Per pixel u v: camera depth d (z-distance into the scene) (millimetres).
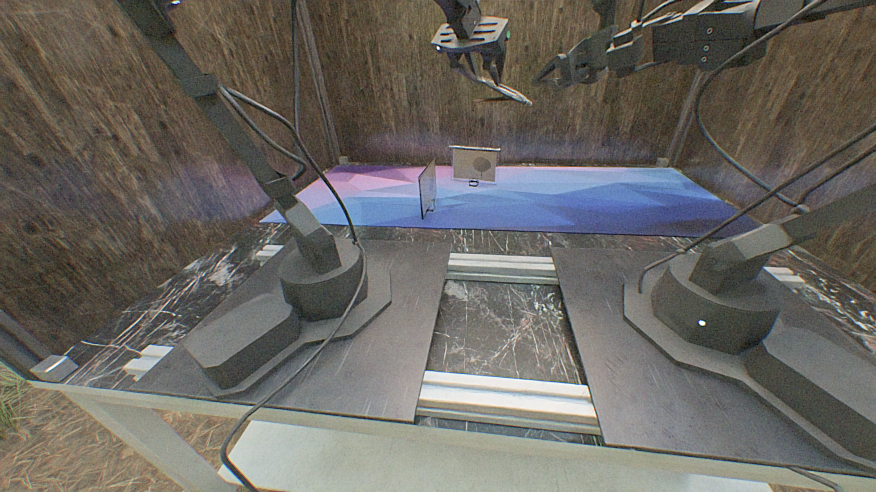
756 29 314
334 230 820
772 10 295
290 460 805
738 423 329
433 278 558
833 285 575
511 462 785
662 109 1088
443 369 449
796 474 336
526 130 1183
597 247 709
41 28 459
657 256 594
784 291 500
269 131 939
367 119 1236
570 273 558
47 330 477
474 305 560
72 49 493
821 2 259
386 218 863
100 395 476
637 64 1026
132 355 488
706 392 360
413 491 740
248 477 775
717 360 385
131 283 588
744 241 340
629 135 1147
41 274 469
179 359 424
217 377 360
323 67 1152
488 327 514
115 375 458
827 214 293
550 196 956
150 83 608
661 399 354
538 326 513
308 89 1129
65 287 496
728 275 370
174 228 665
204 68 720
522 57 1056
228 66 785
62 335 495
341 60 1131
